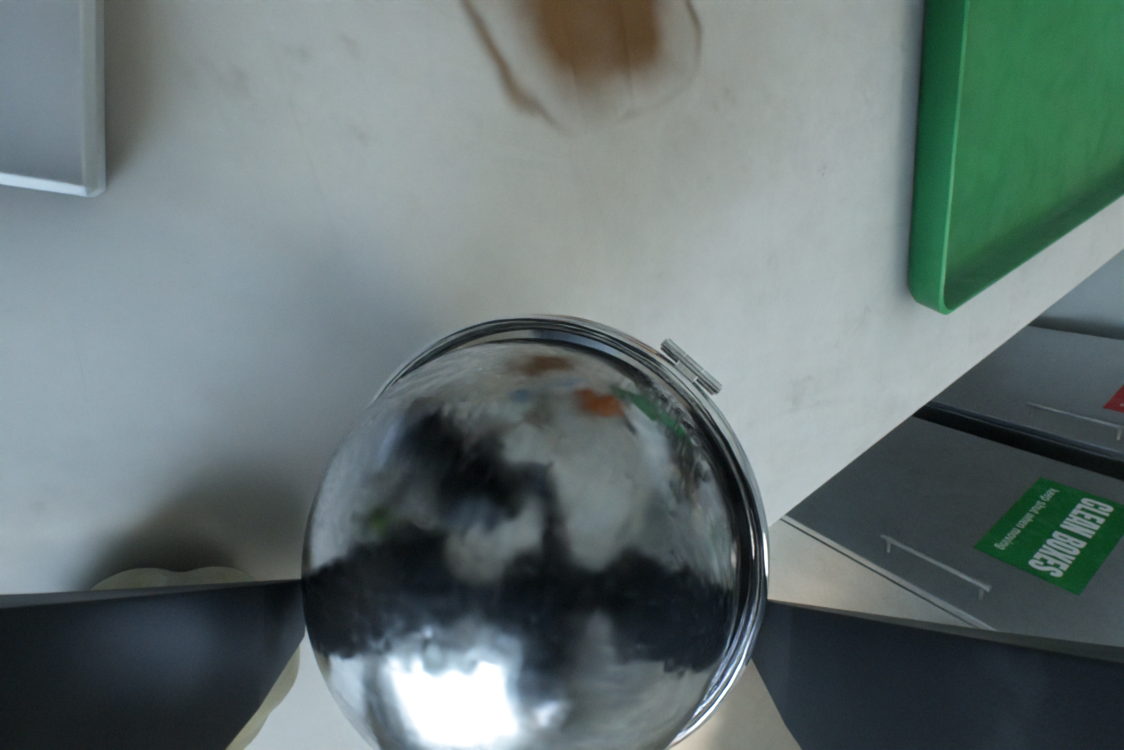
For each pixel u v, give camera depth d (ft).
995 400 4.770
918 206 0.816
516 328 0.323
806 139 0.671
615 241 0.553
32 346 0.334
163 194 0.349
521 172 0.478
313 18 0.368
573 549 0.214
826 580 3.984
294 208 0.390
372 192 0.416
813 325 0.784
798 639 0.268
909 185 0.824
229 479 0.413
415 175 0.430
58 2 0.274
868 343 0.880
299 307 0.409
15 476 0.345
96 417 0.360
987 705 0.176
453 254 0.463
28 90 0.277
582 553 0.215
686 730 0.303
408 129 0.418
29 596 0.177
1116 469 4.027
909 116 0.777
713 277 0.645
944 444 4.449
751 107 0.607
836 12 0.642
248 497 0.424
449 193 0.448
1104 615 2.974
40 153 0.285
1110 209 1.339
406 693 0.222
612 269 0.560
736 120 0.600
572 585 0.212
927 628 0.203
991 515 3.720
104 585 0.346
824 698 0.249
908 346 0.957
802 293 0.749
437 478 0.227
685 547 0.234
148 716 0.198
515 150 0.469
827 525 3.918
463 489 0.222
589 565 0.214
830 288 0.783
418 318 0.461
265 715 0.381
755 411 0.761
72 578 0.376
